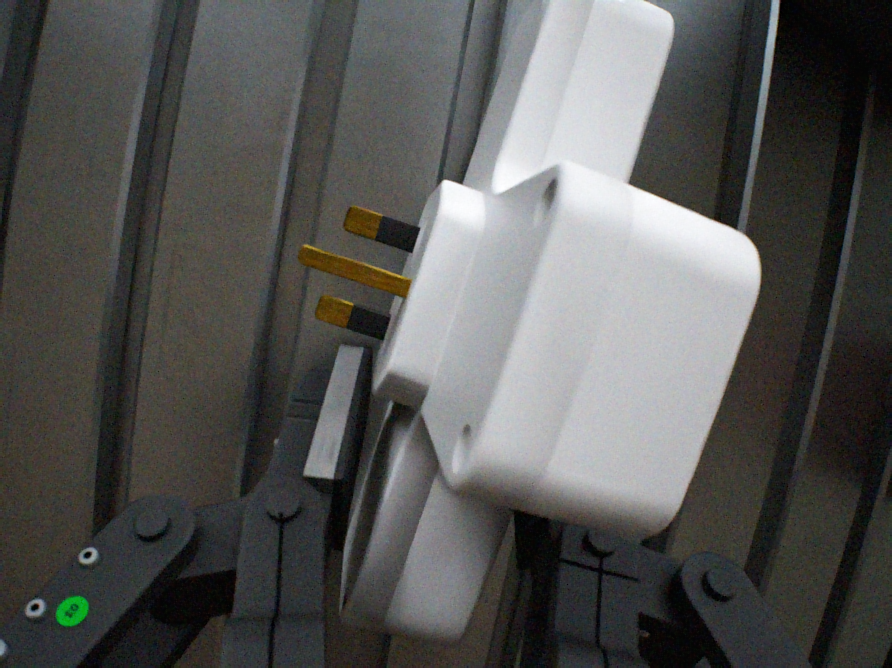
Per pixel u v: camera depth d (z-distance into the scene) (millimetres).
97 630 65
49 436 131
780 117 143
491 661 165
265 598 72
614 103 97
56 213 125
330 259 92
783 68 142
